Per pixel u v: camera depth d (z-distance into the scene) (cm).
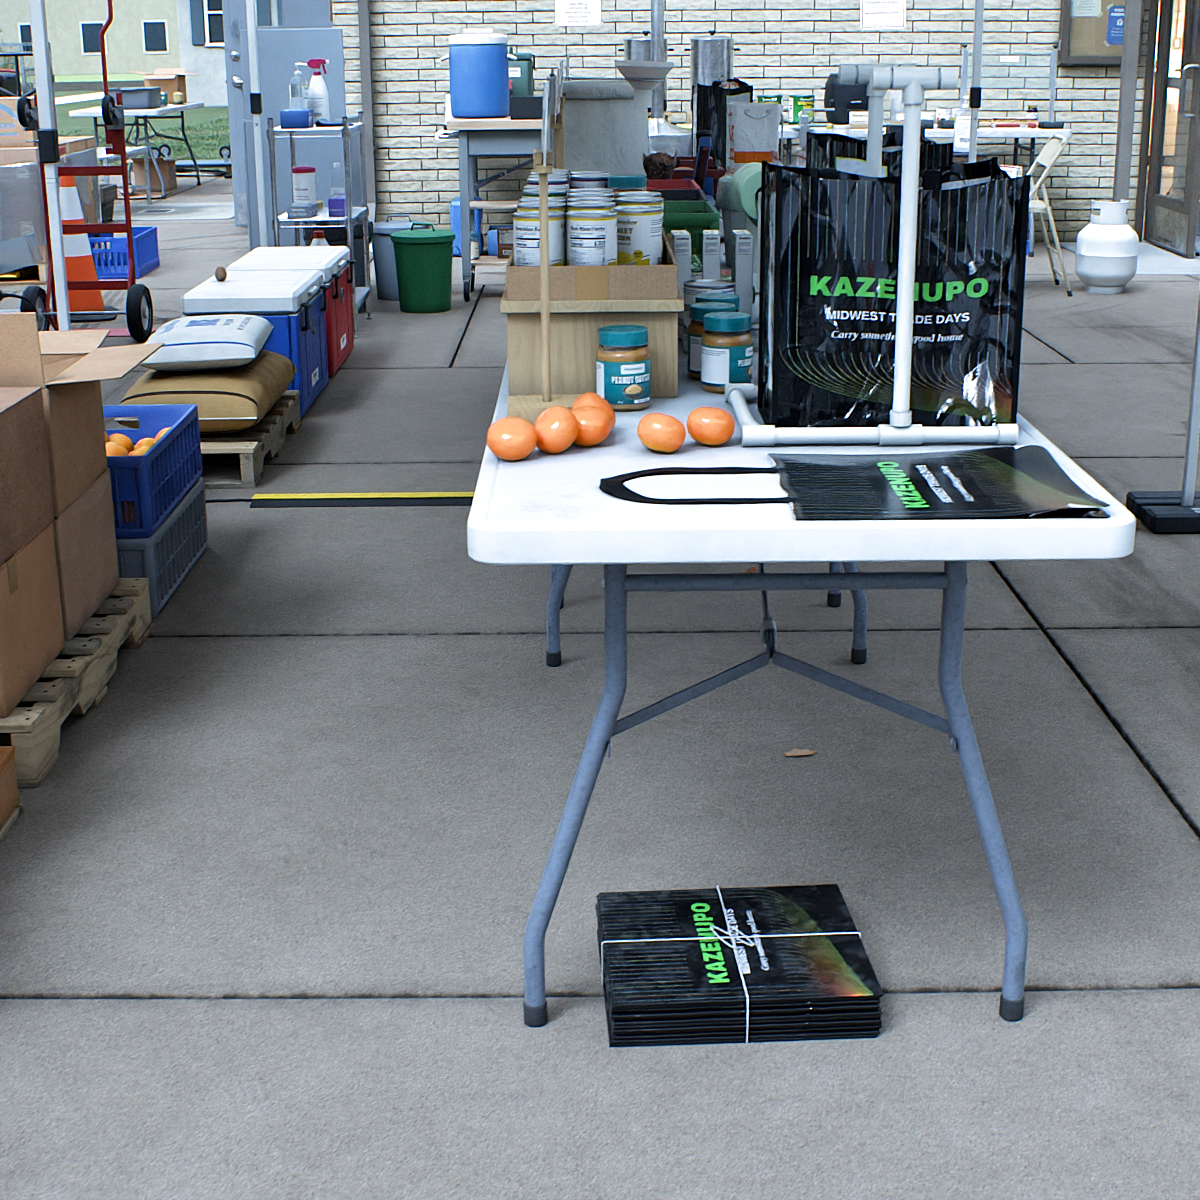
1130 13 1012.8
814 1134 216.0
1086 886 278.2
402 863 288.4
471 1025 240.8
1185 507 478.1
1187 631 396.3
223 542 472.9
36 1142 215.1
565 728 344.1
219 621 408.9
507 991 249.5
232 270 684.6
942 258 236.3
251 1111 221.5
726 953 245.8
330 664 380.2
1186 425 604.5
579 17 1098.9
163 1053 234.3
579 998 247.4
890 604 416.9
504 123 870.3
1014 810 305.9
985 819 231.3
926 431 237.4
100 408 382.5
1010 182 233.4
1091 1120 217.8
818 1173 208.5
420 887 280.2
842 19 1099.8
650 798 312.3
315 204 790.0
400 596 426.0
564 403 250.2
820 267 236.7
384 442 587.7
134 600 389.4
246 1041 237.2
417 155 1123.7
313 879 283.1
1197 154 1034.5
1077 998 245.8
